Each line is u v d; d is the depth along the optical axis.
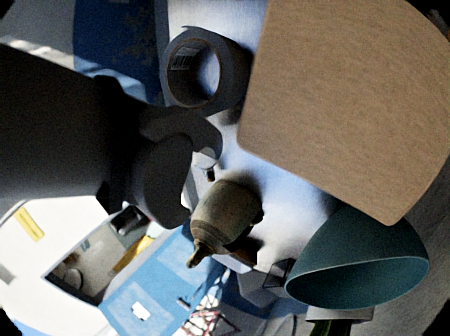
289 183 0.202
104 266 1.549
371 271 0.110
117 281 1.191
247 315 1.457
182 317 0.924
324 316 0.117
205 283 1.293
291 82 0.056
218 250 0.202
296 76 0.053
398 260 0.073
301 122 0.062
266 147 0.078
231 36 0.142
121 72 0.937
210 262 1.528
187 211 0.137
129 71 0.998
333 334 0.085
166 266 1.459
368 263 0.124
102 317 0.751
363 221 0.090
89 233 0.883
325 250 0.097
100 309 0.748
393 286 0.056
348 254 0.073
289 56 0.050
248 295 0.782
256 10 0.109
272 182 0.217
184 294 1.165
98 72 0.762
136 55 0.992
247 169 0.230
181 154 0.088
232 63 0.120
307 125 0.061
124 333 0.596
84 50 0.579
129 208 1.904
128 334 0.603
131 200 0.078
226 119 0.206
